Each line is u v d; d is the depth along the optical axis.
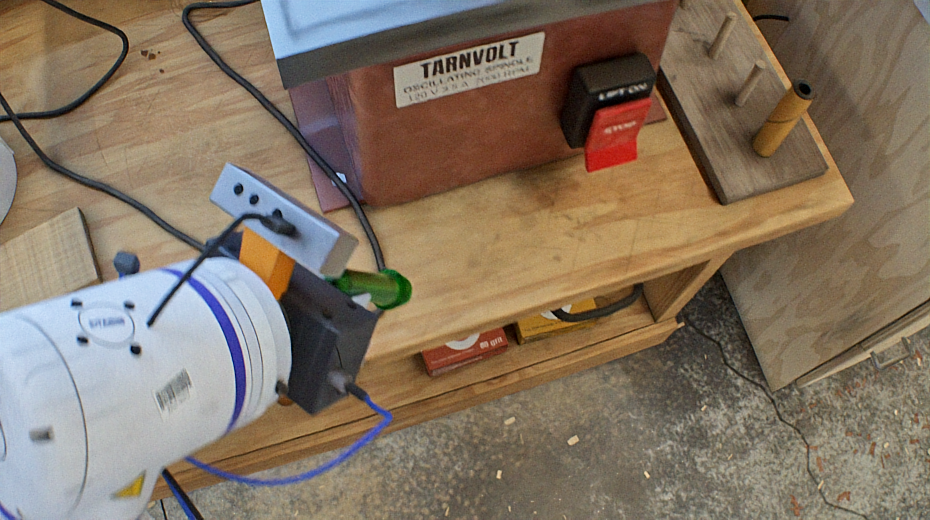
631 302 0.840
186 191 0.764
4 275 0.707
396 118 0.617
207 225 0.752
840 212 0.805
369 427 1.244
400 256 0.745
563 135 0.729
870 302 1.081
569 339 1.305
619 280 0.747
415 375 1.276
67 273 0.710
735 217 0.772
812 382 1.387
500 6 0.417
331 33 0.402
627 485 1.415
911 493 1.409
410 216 0.760
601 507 1.399
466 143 0.687
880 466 1.430
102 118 0.794
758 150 0.774
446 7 0.410
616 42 0.614
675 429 1.454
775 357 1.431
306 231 0.411
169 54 0.825
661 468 1.427
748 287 1.468
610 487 1.413
